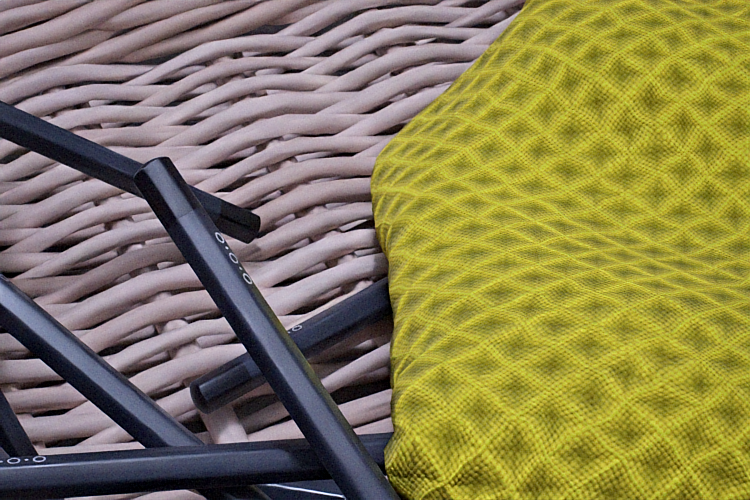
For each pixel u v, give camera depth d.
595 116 0.416
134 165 0.416
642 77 0.417
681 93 0.414
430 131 0.435
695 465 0.324
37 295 0.434
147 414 0.346
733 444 0.325
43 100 0.474
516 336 0.345
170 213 0.333
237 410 0.424
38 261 0.441
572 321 0.346
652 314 0.346
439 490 0.326
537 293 0.356
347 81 0.489
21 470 0.330
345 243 0.441
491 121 0.423
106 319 0.437
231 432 0.404
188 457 0.335
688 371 0.334
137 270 0.439
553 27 0.437
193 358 0.413
